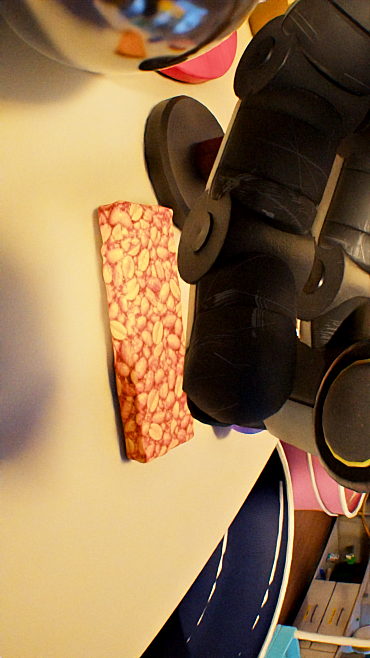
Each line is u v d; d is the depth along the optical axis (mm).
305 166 80
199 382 78
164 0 111
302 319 102
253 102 81
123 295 194
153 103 239
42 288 171
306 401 90
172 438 215
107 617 185
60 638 158
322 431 83
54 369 174
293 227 84
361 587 2594
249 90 83
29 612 147
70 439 179
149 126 231
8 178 156
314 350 96
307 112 77
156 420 205
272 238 84
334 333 94
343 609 2477
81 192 190
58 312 177
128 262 194
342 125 83
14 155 158
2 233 155
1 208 154
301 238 88
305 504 889
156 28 121
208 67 271
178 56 143
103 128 203
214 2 117
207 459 271
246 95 83
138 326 198
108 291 199
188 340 86
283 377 77
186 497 249
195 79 263
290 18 71
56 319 176
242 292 79
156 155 227
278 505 788
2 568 141
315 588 2747
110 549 192
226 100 323
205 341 79
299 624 2484
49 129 174
